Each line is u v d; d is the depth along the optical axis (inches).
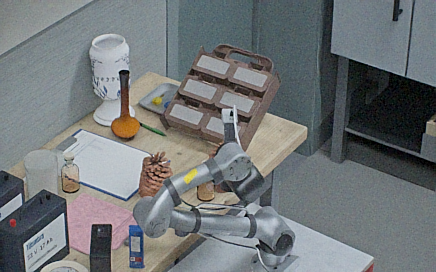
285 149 125.48
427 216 177.27
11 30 114.24
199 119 127.31
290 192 182.29
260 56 127.49
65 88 125.42
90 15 125.54
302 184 184.30
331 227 174.42
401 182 185.33
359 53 176.44
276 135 127.38
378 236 172.62
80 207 114.12
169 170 115.21
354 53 176.98
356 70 199.35
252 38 187.42
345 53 177.96
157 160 114.75
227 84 127.12
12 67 116.11
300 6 179.84
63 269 104.98
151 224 97.73
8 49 114.71
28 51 117.69
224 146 100.44
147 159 114.88
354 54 177.06
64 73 124.44
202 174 98.90
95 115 129.29
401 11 168.35
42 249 103.85
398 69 173.49
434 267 166.19
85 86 128.71
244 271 108.17
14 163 121.09
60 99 125.19
